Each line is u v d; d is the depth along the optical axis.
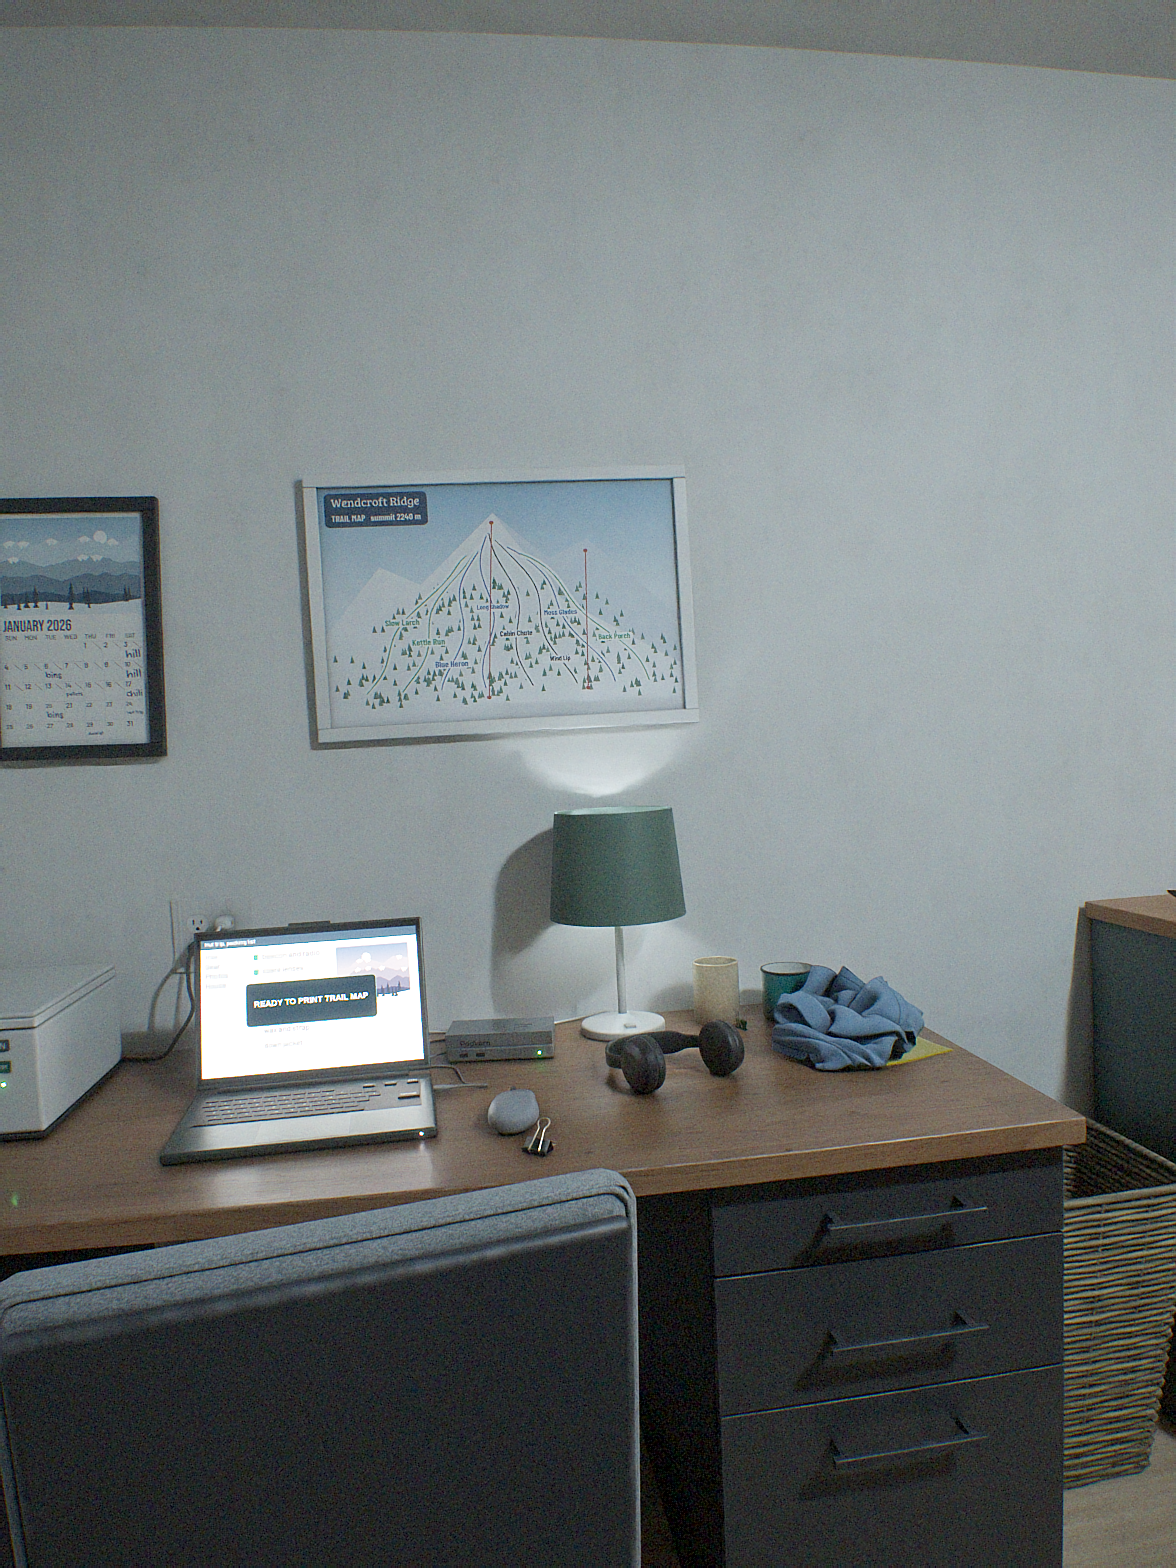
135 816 1.658
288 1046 1.419
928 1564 1.203
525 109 1.708
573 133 1.720
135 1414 0.598
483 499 1.706
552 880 1.629
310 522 1.661
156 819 1.663
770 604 1.792
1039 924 1.881
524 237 1.714
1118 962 1.800
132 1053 1.650
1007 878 1.869
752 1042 1.558
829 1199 1.169
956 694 1.845
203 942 1.439
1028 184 1.836
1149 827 1.906
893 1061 1.422
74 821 1.645
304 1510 0.641
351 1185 1.095
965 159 1.817
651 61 1.734
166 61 1.625
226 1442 0.618
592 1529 0.716
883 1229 1.134
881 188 1.797
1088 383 1.863
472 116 1.696
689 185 1.750
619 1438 0.716
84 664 1.628
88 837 1.649
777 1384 1.168
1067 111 1.842
